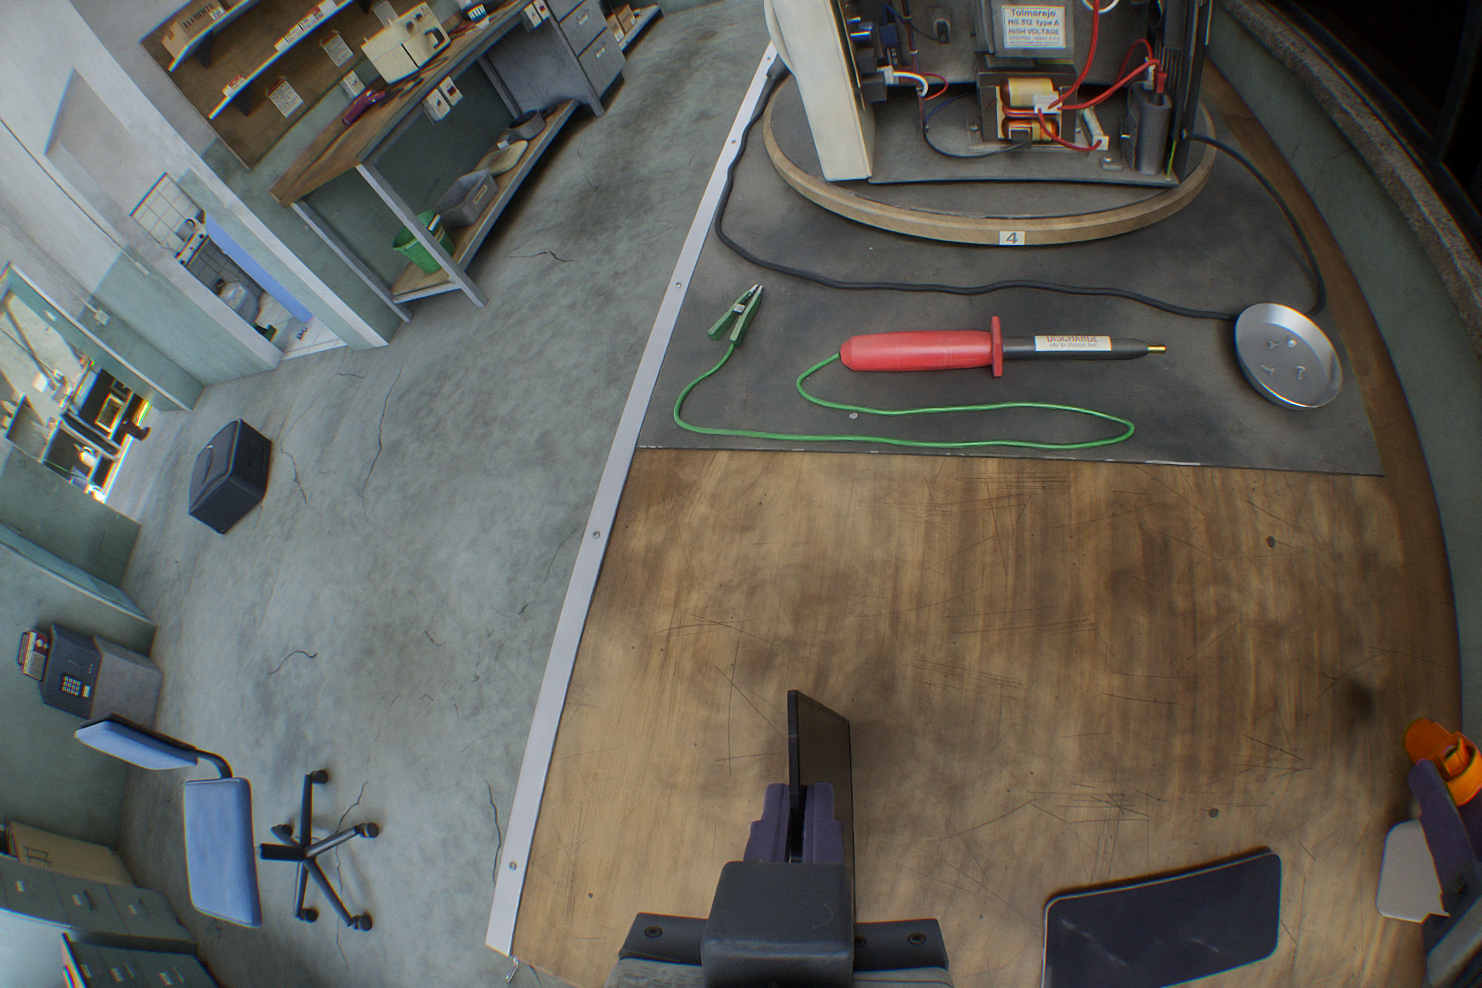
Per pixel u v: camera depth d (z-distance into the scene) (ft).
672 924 0.424
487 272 8.099
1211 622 1.052
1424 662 0.762
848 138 1.562
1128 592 1.152
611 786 1.295
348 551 6.303
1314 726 0.849
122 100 3.441
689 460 1.663
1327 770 0.790
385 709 5.097
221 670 6.243
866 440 1.503
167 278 7.020
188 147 4.384
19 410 9.851
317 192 6.446
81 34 2.289
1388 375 1.081
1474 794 0.355
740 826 1.175
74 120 5.726
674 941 0.400
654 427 1.739
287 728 5.381
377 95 6.358
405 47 6.159
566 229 7.938
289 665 5.807
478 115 9.121
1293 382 1.153
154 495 9.970
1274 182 1.500
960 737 1.135
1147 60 1.158
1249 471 1.158
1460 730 0.629
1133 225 1.467
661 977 0.351
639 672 1.415
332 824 4.634
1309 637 0.939
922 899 0.994
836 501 1.475
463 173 9.086
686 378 1.792
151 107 3.682
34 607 4.896
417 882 4.135
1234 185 1.532
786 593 1.403
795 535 1.465
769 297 1.852
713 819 1.198
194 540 8.077
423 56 6.418
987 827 1.028
